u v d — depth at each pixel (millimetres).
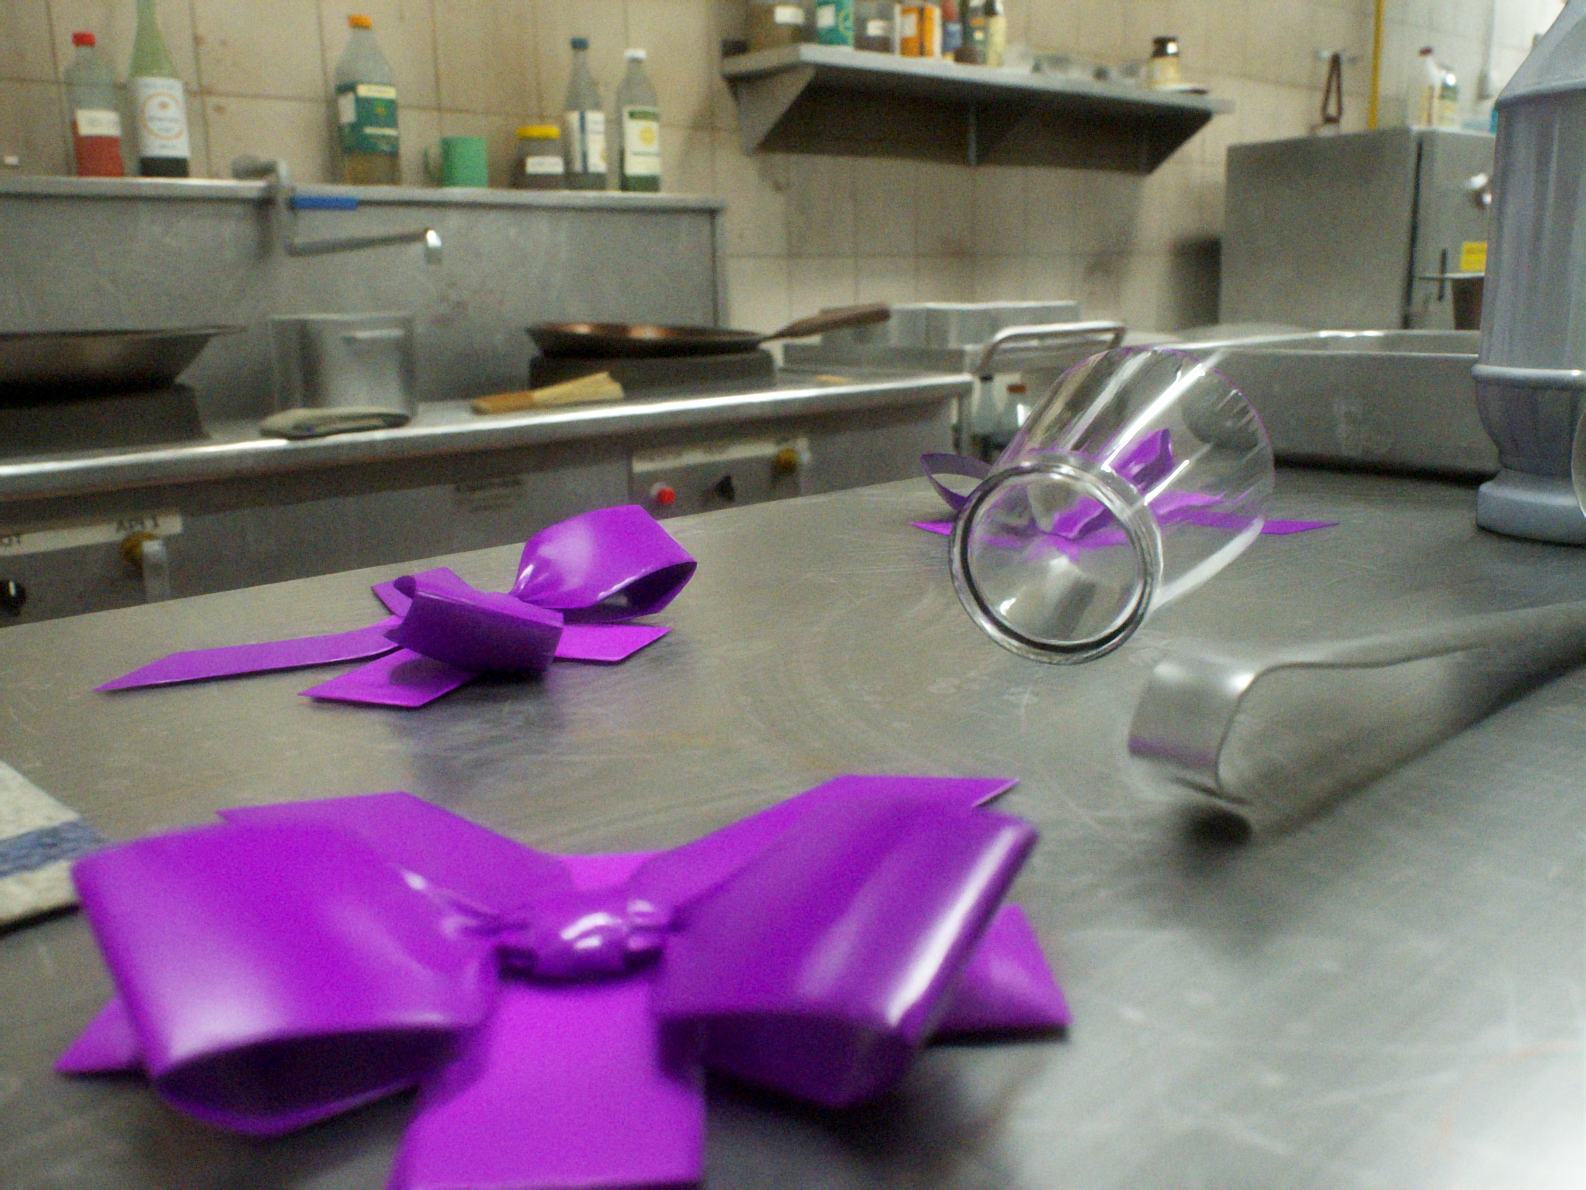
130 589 1471
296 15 2179
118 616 469
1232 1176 165
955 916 178
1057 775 298
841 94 2977
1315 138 3561
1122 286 3769
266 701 367
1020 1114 178
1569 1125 173
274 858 196
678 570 454
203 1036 164
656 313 2622
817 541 573
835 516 633
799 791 293
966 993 205
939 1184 165
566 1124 175
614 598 460
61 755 327
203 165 2118
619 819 280
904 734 328
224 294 2080
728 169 2800
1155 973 213
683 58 2687
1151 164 3729
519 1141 172
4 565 1386
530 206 2410
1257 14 4023
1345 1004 203
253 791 300
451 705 359
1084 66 3276
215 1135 178
